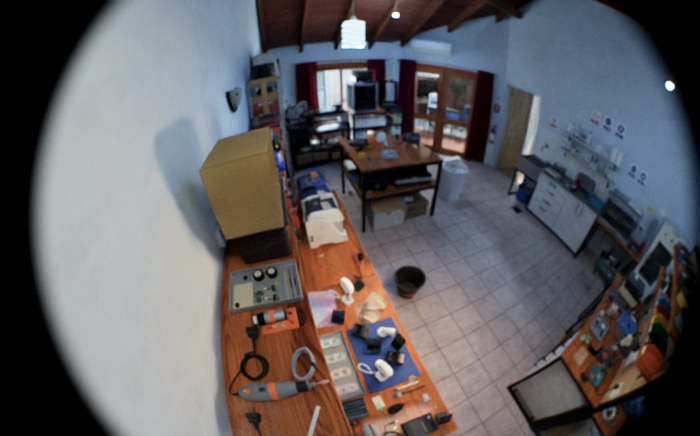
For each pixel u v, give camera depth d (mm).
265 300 639
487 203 3750
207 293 542
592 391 626
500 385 1481
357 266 1734
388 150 2978
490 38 3220
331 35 3566
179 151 496
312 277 1644
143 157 310
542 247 2860
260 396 376
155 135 357
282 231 715
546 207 3095
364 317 1373
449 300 2322
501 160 4738
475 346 1861
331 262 1761
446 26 3467
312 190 2007
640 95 1119
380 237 3112
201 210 636
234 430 312
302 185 2065
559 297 2134
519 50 2948
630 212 1547
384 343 1251
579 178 2465
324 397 428
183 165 523
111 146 199
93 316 117
